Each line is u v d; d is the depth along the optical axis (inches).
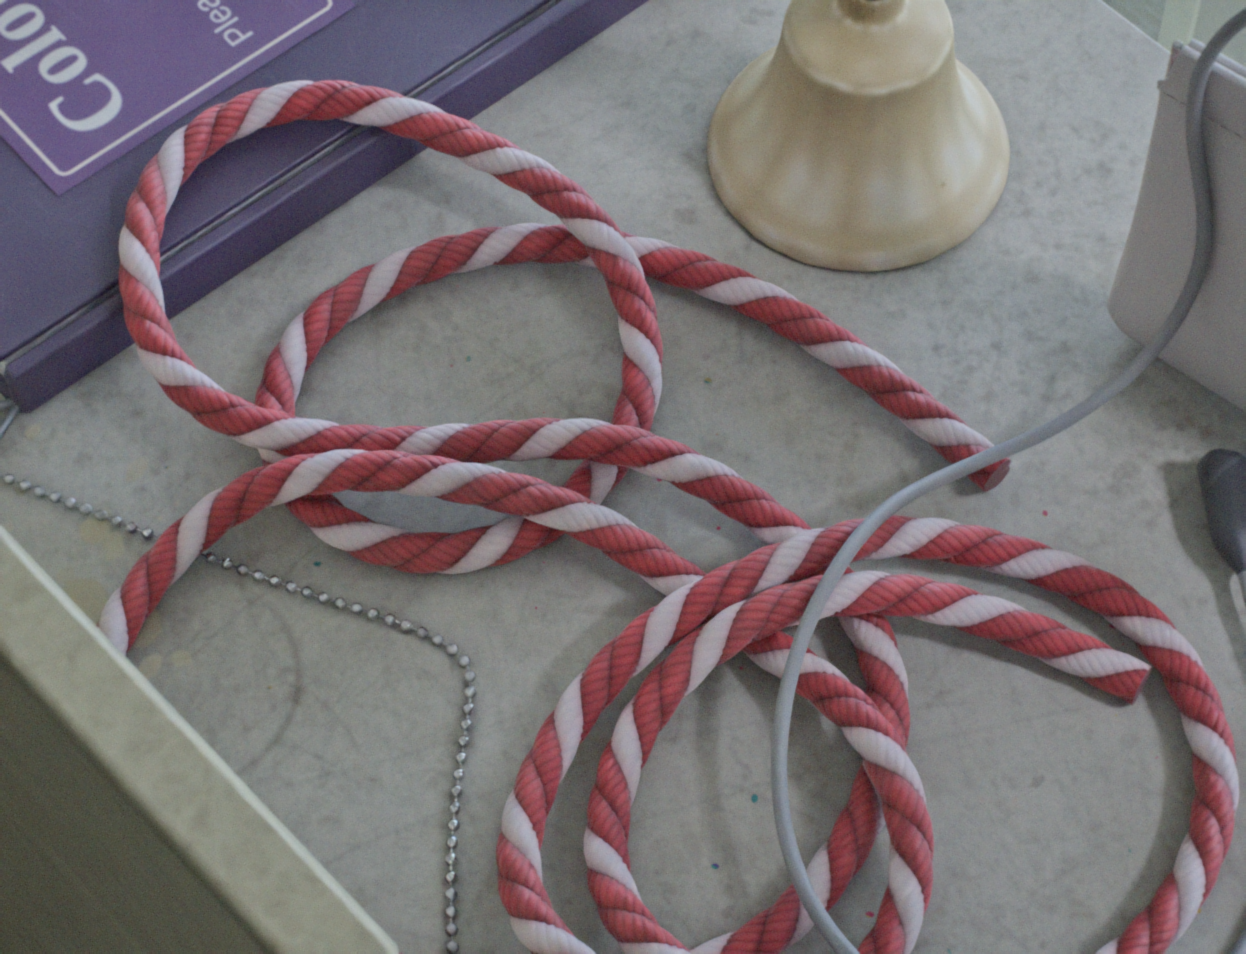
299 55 32.27
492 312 31.43
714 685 29.07
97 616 29.59
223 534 29.61
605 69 33.12
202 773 14.15
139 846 14.62
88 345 30.68
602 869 27.48
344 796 28.51
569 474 30.36
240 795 14.10
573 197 31.07
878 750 27.70
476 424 29.84
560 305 31.46
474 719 28.92
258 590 29.72
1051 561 29.18
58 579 29.82
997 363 30.98
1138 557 29.74
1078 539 29.86
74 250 30.96
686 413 30.72
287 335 30.80
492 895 27.95
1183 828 28.18
